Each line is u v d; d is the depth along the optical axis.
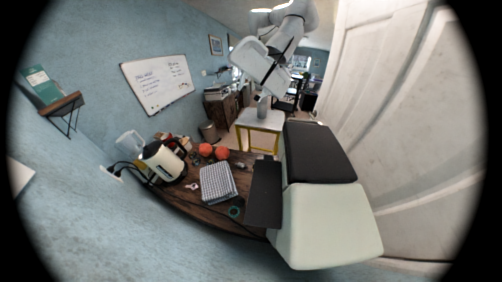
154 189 0.374
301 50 4.024
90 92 0.234
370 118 0.206
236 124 0.798
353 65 0.253
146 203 0.231
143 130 0.725
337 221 0.080
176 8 0.568
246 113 0.915
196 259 0.097
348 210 0.086
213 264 0.099
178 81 1.041
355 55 0.227
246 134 1.976
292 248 0.072
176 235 0.151
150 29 0.468
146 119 0.744
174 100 1.051
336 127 0.415
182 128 1.289
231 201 0.358
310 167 0.152
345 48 0.274
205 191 0.337
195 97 1.453
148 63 0.602
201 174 0.386
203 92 1.629
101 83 0.290
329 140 0.197
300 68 4.850
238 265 0.115
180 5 0.584
